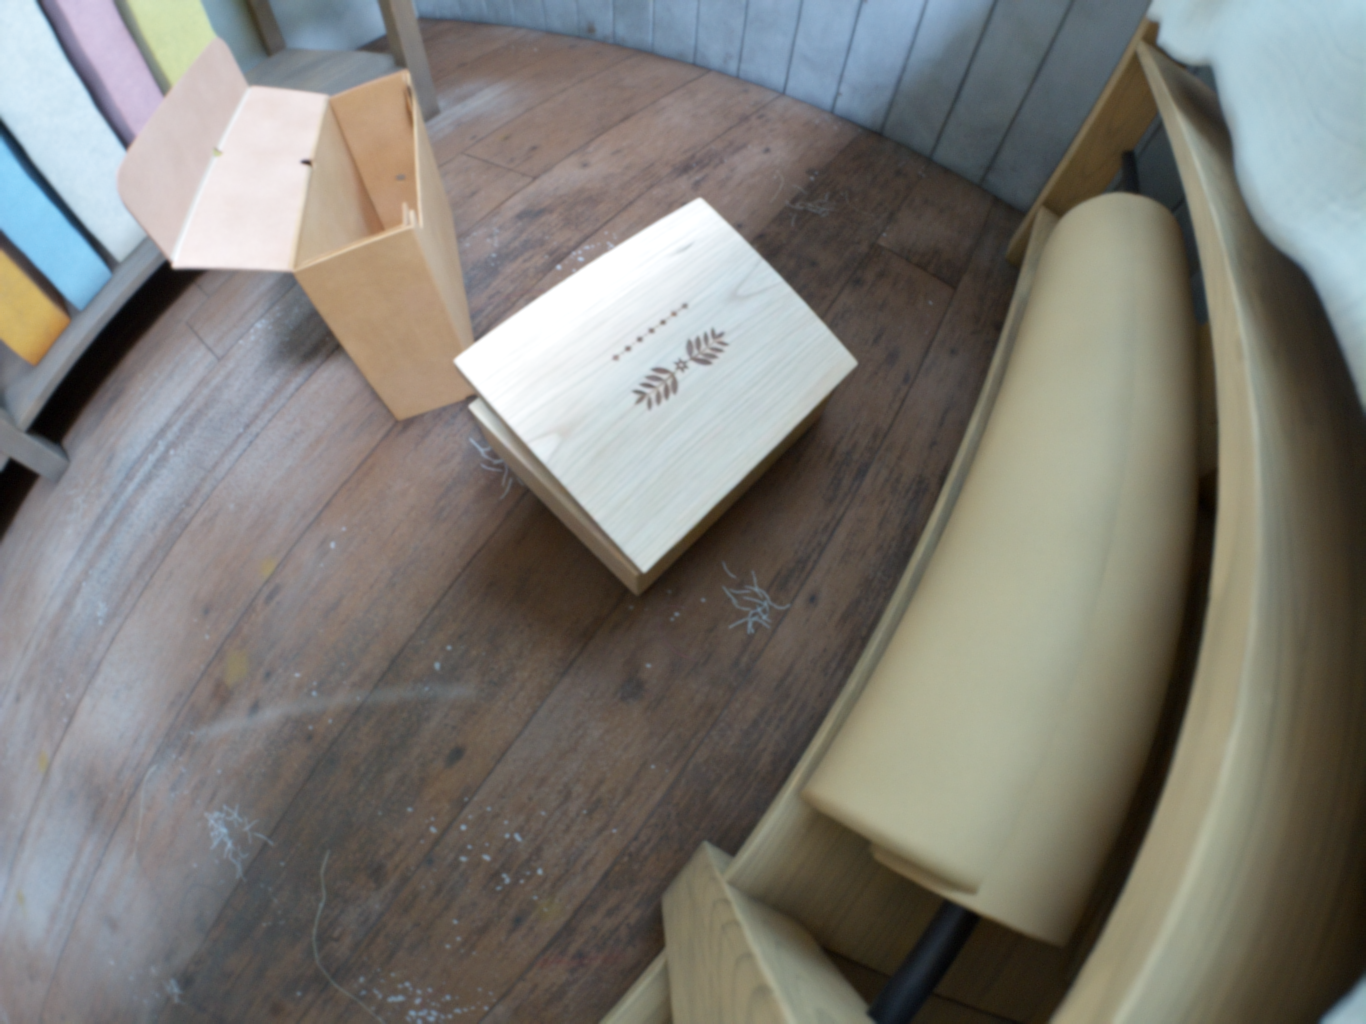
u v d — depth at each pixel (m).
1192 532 0.207
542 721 0.473
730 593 0.525
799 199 0.756
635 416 0.440
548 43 0.992
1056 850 0.148
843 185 0.780
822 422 0.601
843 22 0.700
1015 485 0.269
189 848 0.383
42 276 0.470
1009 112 0.664
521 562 0.531
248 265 0.327
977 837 0.164
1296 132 0.080
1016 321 0.512
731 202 0.744
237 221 0.336
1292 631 0.076
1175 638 0.184
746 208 0.740
